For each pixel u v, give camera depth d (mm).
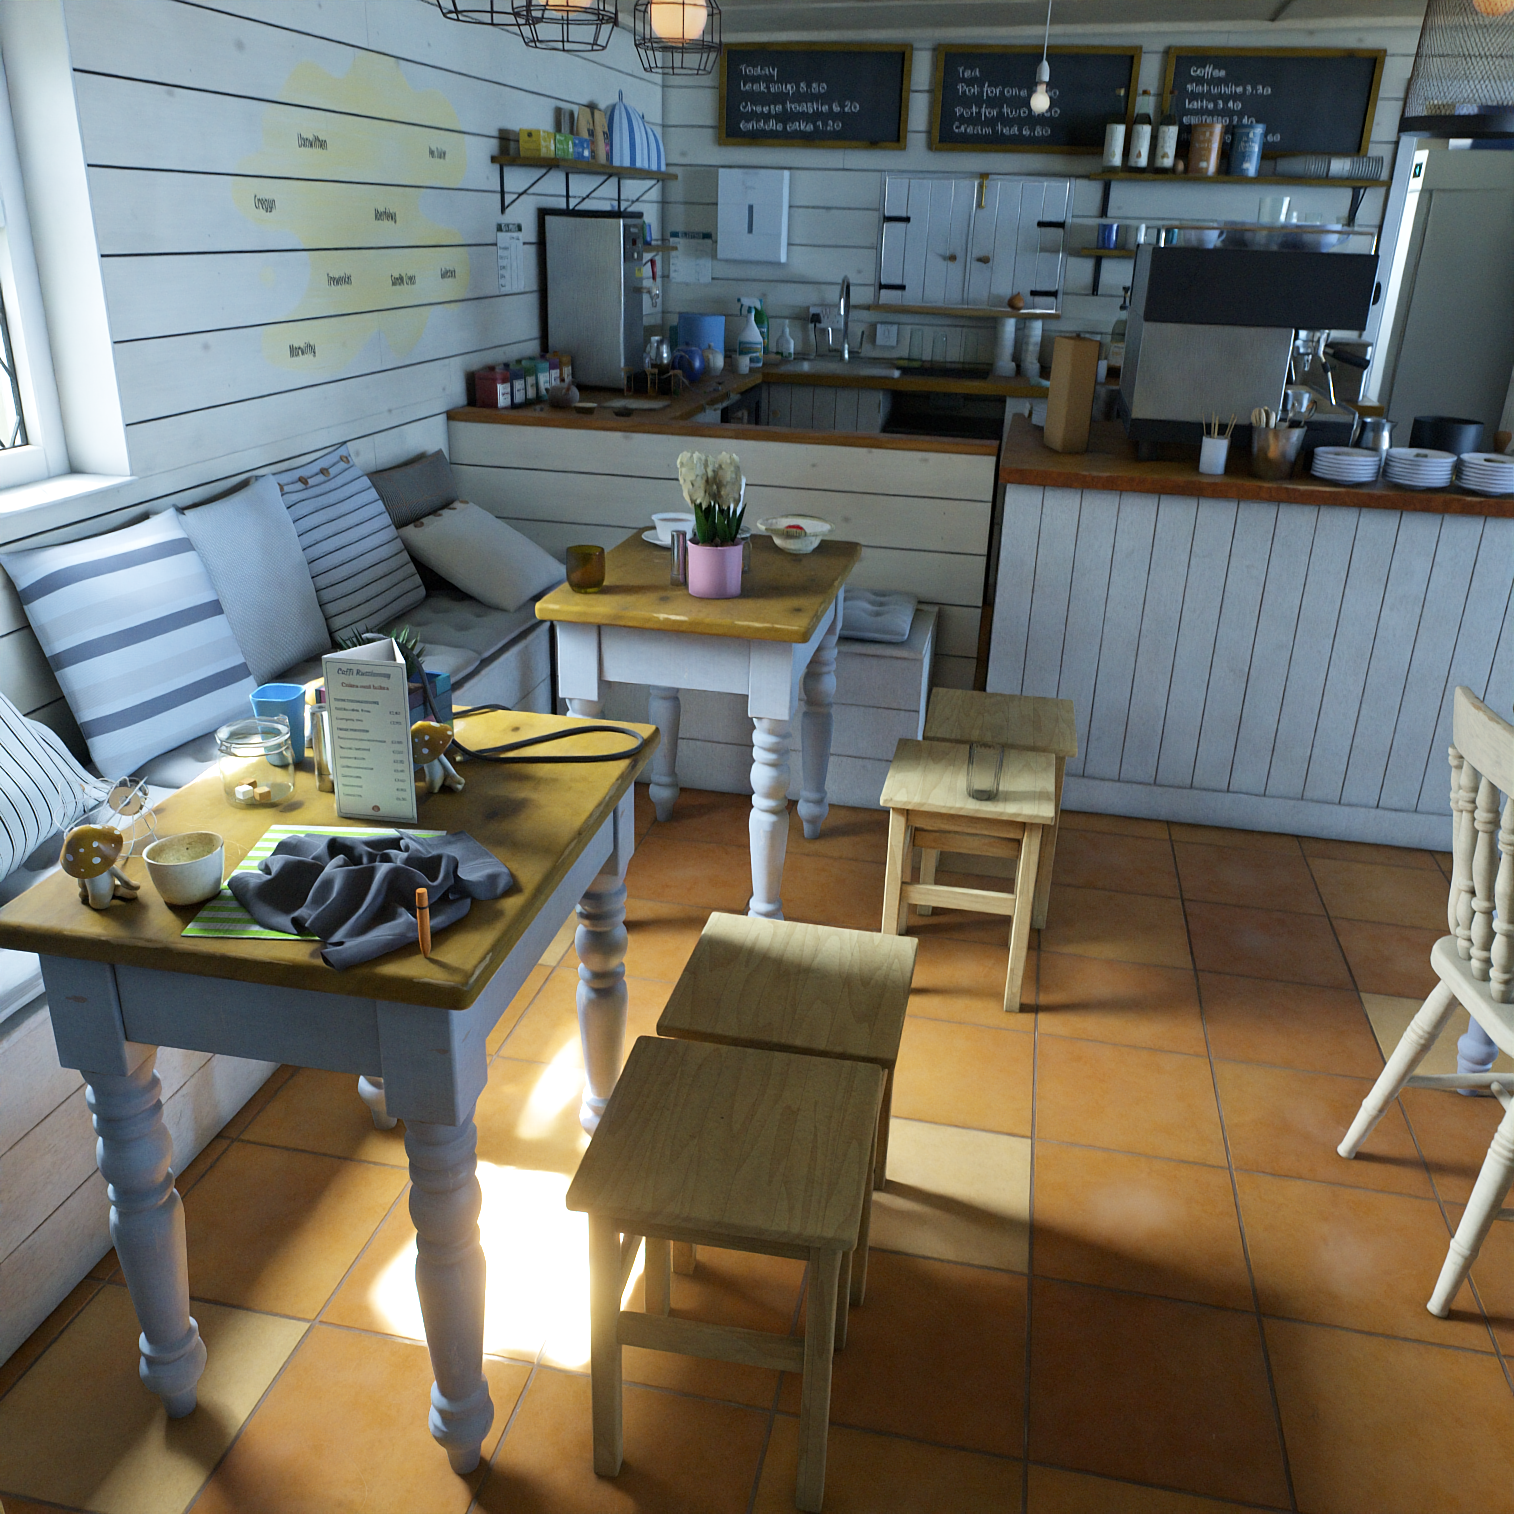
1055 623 3446
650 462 3815
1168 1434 1751
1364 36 5032
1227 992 2776
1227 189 5311
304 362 3108
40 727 2201
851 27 5262
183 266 2638
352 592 3089
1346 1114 2403
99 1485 1631
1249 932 3018
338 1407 1748
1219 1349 1887
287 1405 1748
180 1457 1671
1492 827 1885
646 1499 1638
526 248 4339
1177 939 2977
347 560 3090
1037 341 5550
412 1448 1694
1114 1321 1929
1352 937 3012
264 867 1491
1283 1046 2598
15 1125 1764
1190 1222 2127
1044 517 3353
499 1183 2161
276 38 2864
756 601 2653
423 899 1326
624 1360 1835
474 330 4013
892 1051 1763
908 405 5868
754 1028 1802
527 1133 2279
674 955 2843
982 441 3657
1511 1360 1886
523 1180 2168
